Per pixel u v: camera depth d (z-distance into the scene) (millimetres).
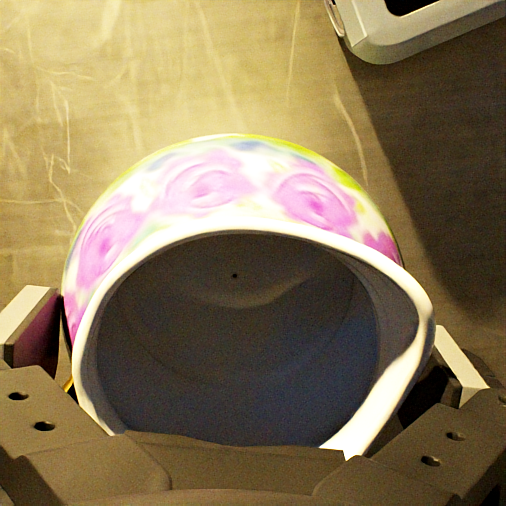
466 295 216
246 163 156
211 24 193
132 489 77
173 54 195
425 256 212
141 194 156
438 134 203
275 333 207
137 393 196
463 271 214
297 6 193
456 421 107
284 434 193
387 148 203
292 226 135
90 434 93
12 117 199
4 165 202
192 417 199
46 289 163
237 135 169
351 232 154
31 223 207
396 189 207
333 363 202
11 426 92
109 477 79
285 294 204
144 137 201
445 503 81
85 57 195
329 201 155
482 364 159
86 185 204
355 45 174
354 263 140
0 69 195
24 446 88
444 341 158
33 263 210
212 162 157
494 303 217
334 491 81
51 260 210
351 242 133
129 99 198
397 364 145
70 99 198
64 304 166
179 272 201
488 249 212
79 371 142
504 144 204
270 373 209
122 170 203
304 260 201
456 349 154
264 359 209
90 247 159
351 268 144
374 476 85
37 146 201
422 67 198
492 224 210
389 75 198
